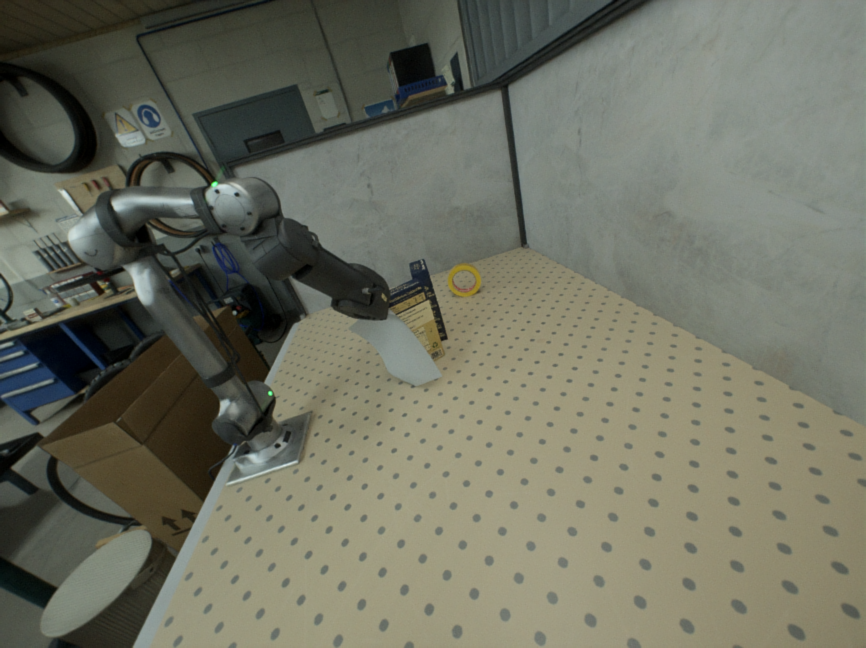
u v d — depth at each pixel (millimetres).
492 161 1207
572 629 331
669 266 662
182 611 446
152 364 1223
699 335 642
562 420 559
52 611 999
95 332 3368
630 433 504
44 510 1938
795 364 484
